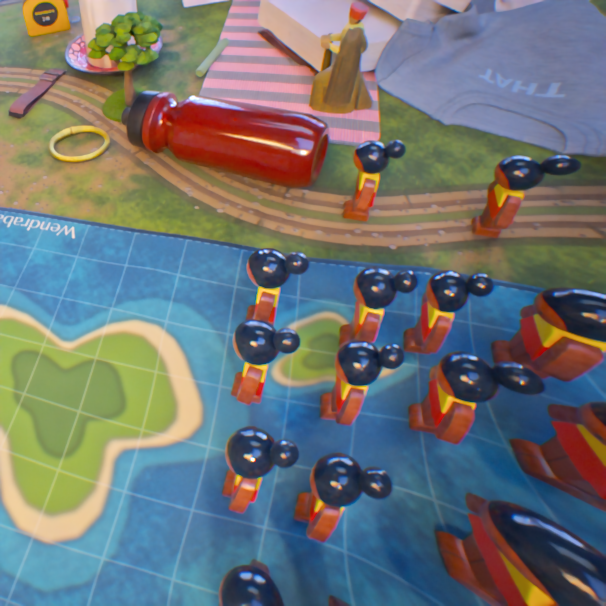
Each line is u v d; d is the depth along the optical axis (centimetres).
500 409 33.3
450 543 28.5
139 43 58.7
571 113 51.2
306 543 29.9
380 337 39.0
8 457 38.2
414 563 28.7
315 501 28.3
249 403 34.5
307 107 60.3
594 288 38.7
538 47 55.6
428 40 58.9
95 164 60.4
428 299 33.2
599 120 49.8
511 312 37.6
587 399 33.6
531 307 33.9
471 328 37.4
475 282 30.9
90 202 56.0
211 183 54.8
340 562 29.0
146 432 37.7
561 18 55.6
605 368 34.8
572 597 22.8
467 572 27.8
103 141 63.2
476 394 27.4
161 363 41.3
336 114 58.5
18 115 69.7
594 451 28.4
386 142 54.3
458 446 32.0
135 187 56.4
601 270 39.6
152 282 46.7
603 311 29.3
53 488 36.0
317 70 64.0
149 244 49.8
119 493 34.9
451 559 28.3
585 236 41.7
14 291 49.0
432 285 32.9
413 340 37.0
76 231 52.8
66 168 60.9
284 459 26.4
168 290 46.0
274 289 38.0
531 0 66.6
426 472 31.3
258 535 30.9
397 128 55.4
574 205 44.0
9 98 74.3
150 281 46.9
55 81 75.3
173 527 32.5
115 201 55.4
